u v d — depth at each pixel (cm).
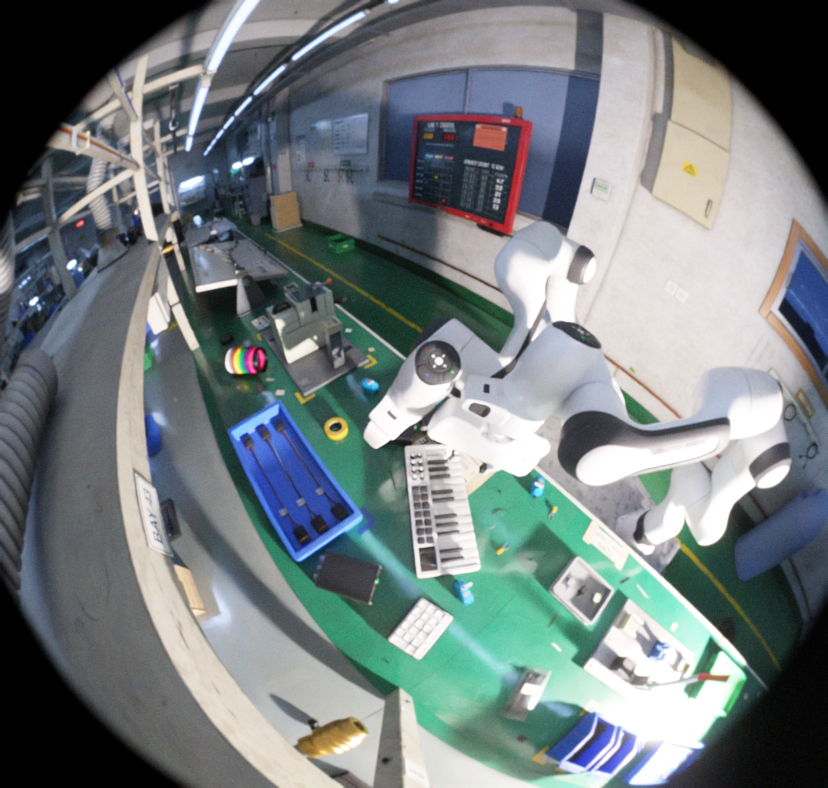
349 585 48.2
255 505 60.1
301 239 405.0
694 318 122.9
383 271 318.6
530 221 183.0
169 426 71.0
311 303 88.5
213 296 125.3
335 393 85.4
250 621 41.8
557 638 43.5
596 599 46.8
